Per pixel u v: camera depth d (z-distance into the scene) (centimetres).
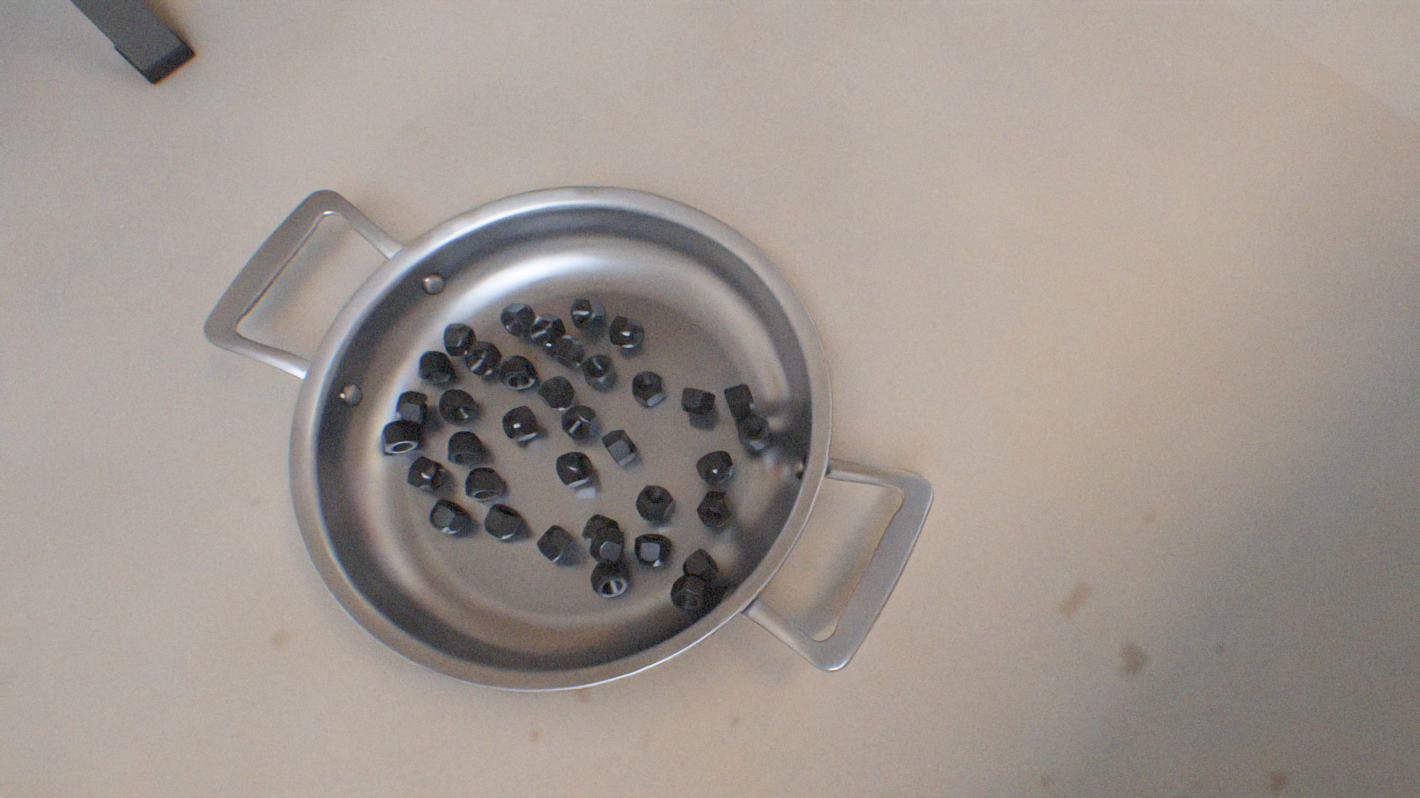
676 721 54.0
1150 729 53.6
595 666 50.3
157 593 56.7
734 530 57.3
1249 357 61.2
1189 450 59.1
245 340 55.3
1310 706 54.0
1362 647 55.0
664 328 61.8
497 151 66.9
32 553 57.6
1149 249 63.8
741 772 53.1
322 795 52.9
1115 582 56.4
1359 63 68.8
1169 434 59.5
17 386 61.3
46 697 54.8
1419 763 52.9
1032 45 69.5
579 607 55.9
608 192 59.6
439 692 54.7
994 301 62.6
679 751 53.5
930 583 56.5
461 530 57.5
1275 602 55.9
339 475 56.3
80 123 68.0
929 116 67.5
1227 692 54.3
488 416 59.9
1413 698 54.1
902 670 54.9
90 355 62.0
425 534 57.4
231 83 69.1
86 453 59.7
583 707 54.3
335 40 70.3
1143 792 52.5
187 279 63.8
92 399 60.9
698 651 55.3
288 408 60.6
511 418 57.4
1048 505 58.0
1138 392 60.4
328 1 71.5
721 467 56.5
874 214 64.9
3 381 61.4
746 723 54.0
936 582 56.5
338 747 53.7
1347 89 68.0
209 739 53.9
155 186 66.2
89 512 58.4
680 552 56.9
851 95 68.2
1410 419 59.7
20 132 67.8
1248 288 62.8
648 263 62.5
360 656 55.4
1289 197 65.1
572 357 59.5
